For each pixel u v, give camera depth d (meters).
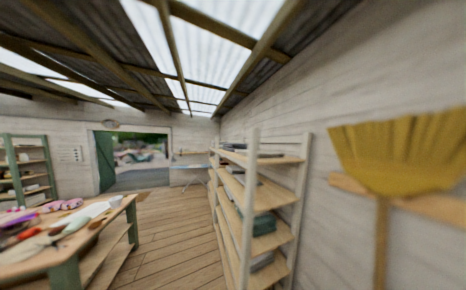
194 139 2.691
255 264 0.664
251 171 0.445
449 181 0.242
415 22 0.306
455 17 0.259
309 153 0.587
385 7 0.355
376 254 0.342
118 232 0.929
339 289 0.468
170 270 0.929
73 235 0.607
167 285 0.831
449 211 0.257
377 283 0.340
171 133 2.454
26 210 0.807
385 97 0.355
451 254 0.262
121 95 1.570
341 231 0.462
